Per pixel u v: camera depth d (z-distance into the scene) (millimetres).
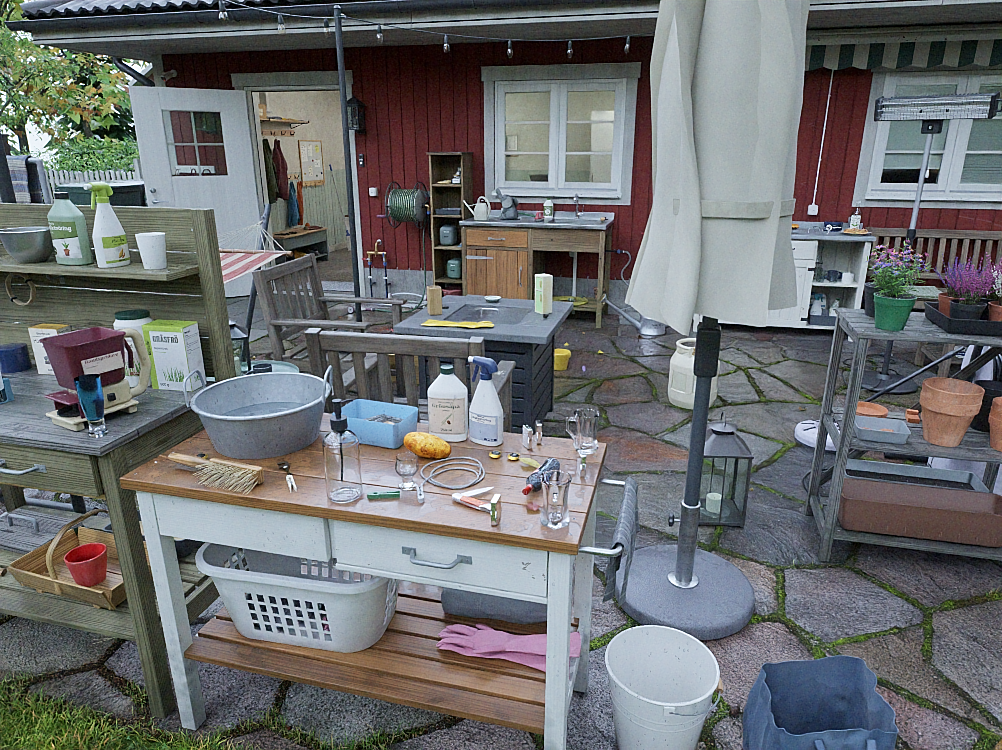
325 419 1949
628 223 6239
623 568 2475
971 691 2000
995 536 2468
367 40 5964
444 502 1495
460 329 3384
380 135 6574
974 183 5490
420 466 1663
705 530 2842
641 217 6192
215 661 1761
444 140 6431
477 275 6147
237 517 1579
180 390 1971
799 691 1768
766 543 2749
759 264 1841
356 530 1503
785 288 1955
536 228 5878
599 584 2487
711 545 2728
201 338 2051
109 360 1716
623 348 5414
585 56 5891
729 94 1745
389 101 6447
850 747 1527
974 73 5236
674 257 1896
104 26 5845
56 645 2179
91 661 2099
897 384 3500
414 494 1529
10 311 2211
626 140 6010
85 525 2280
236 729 1865
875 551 2693
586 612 1902
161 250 1889
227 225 6960
